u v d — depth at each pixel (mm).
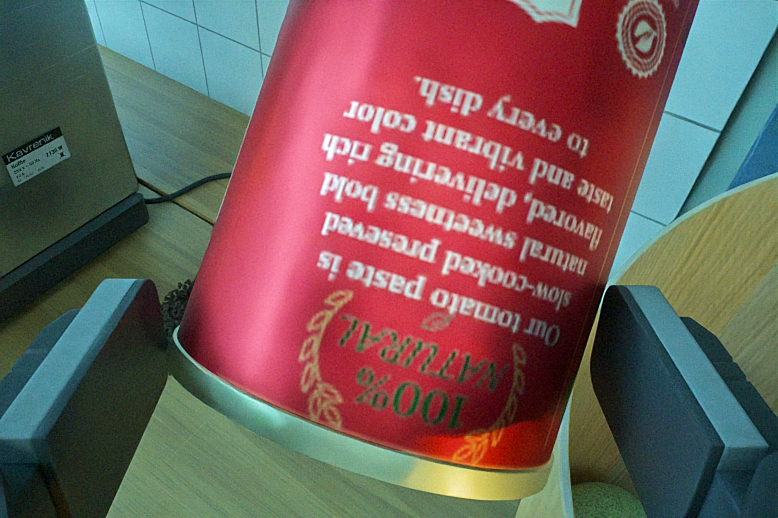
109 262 603
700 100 463
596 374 110
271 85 100
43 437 71
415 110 84
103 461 86
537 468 97
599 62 87
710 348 93
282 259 88
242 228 95
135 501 446
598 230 94
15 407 75
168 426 488
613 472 367
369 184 85
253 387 86
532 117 85
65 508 77
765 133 309
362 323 83
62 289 577
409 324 83
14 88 453
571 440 299
